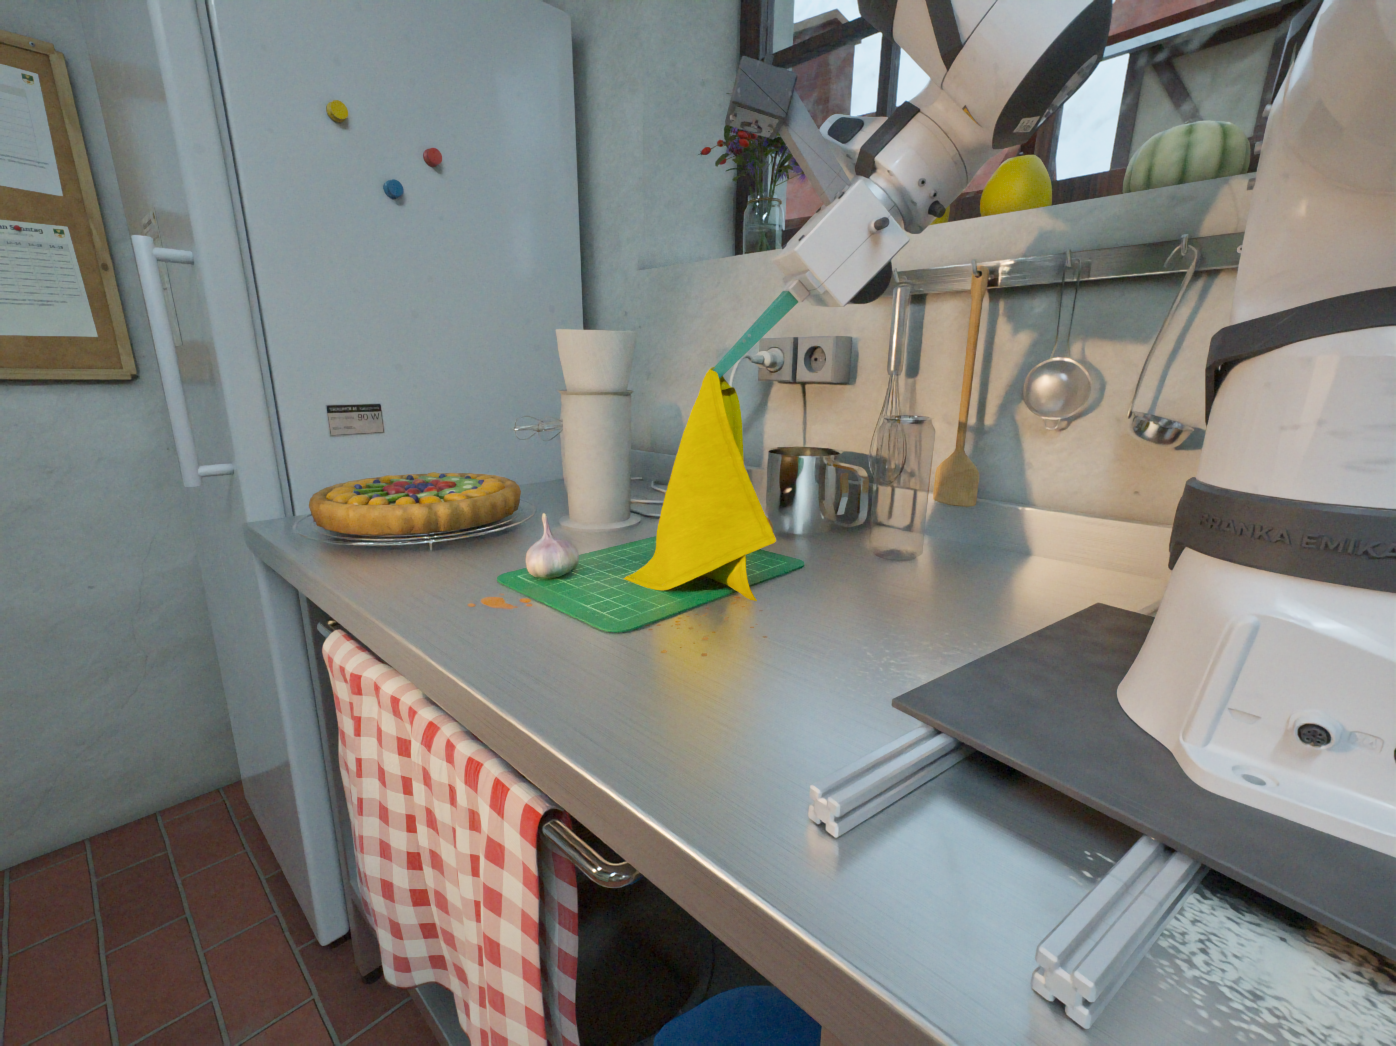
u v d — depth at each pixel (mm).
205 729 1643
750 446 1124
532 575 703
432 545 829
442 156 1075
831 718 426
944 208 526
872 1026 246
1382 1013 238
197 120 853
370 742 665
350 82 965
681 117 1227
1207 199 649
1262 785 313
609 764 375
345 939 1247
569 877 477
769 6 1219
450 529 821
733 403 614
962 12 421
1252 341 314
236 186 902
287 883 1380
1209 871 301
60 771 1464
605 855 1143
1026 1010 235
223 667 1443
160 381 1457
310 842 1129
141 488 1467
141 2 828
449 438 1171
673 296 1188
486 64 1100
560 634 556
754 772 368
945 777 366
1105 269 706
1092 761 337
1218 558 333
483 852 495
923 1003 237
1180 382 688
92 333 1352
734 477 606
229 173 894
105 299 1358
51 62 1249
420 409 1124
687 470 620
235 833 1526
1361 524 288
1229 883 294
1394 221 310
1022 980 246
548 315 1269
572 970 503
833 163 536
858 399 959
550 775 398
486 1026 574
